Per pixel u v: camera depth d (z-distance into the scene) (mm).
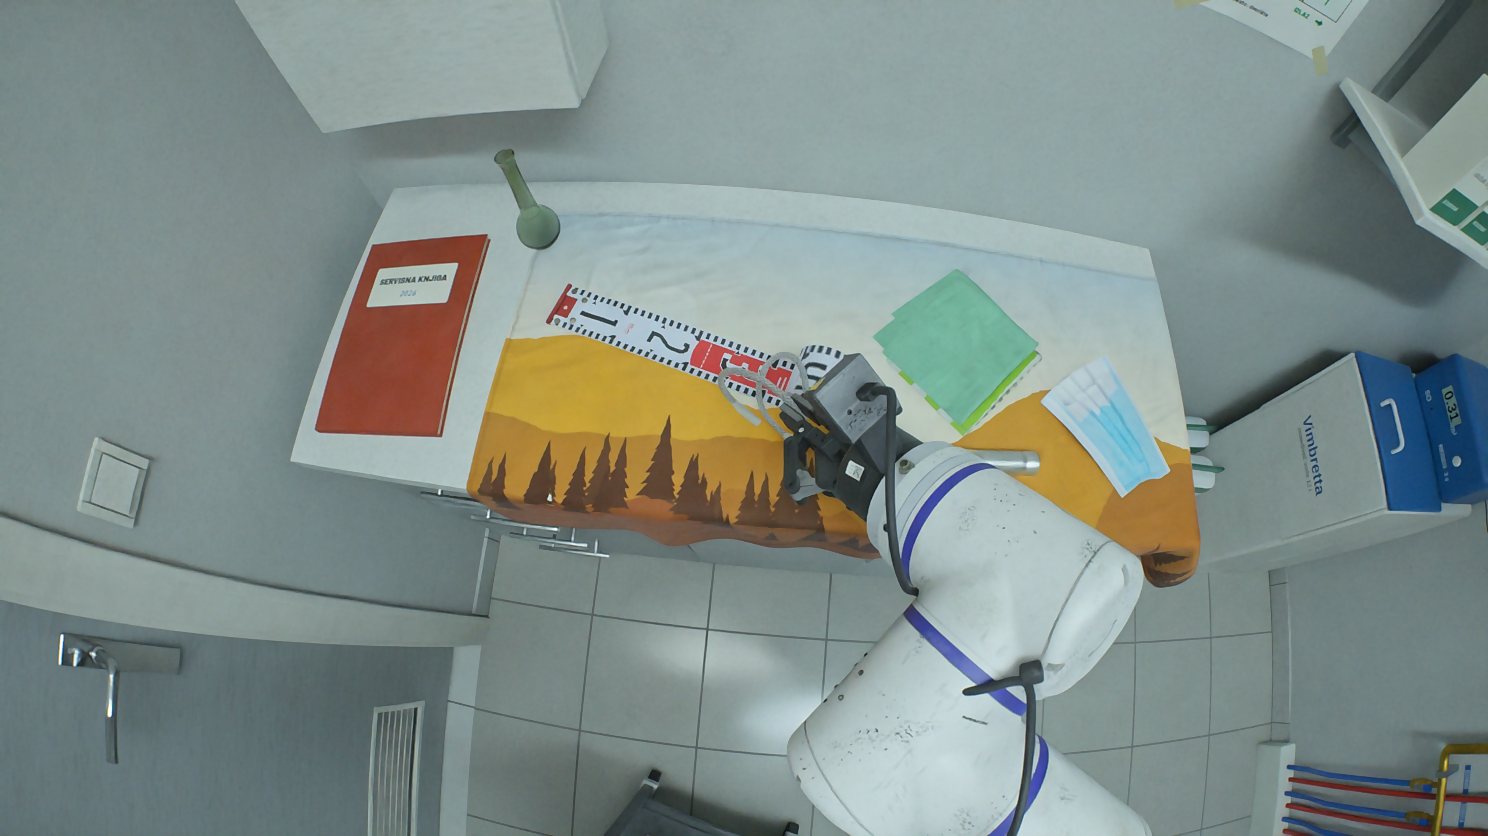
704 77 614
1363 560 1105
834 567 1242
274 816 621
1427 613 848
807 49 568
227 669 589
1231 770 1276
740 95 638
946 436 678
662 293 728
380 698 998
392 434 648
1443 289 663
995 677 288
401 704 1072
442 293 705
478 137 700
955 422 680
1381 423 775
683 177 783
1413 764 755
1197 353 1076
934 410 689
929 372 696
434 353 675
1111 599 273
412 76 463
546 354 694
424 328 686
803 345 710
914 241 772
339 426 636
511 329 704
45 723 248
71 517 307
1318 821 1000
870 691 313
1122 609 297
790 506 641
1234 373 1129
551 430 661
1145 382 717
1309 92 455
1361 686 1013
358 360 668
